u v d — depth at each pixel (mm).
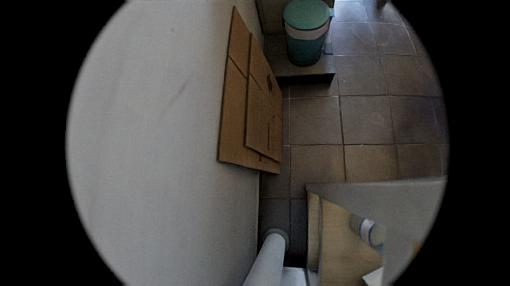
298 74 969
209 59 369
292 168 958
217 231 402
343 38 1075
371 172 869
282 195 937
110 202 152
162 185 230
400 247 100
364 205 166
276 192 947
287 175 955
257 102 631
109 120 154
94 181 137
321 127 976
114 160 159
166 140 240
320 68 951
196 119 320
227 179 473
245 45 573
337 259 398
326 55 962
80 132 124
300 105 1030
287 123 1022
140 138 194
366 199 162
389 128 897
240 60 531
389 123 902
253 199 794
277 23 984
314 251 730
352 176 885
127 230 169
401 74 945
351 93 984
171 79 248
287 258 859
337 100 992
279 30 1036
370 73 986
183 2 262
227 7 466
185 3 268
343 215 420
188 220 288
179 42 262
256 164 620
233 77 482
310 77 983
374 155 884
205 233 344
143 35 189
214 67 394
